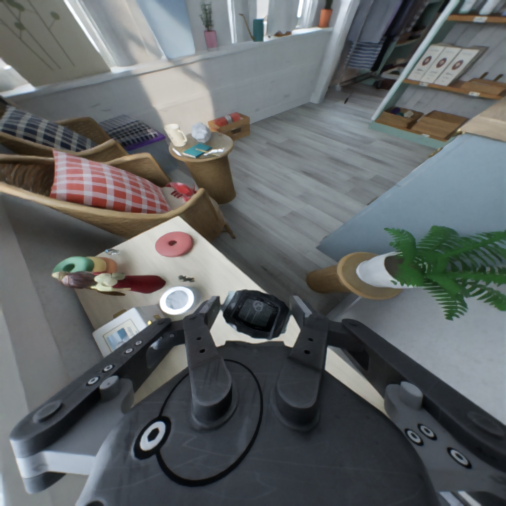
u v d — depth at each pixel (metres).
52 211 0.579
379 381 0.061
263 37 1.336
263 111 1.912
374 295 0.508
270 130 1.854
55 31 0.857
